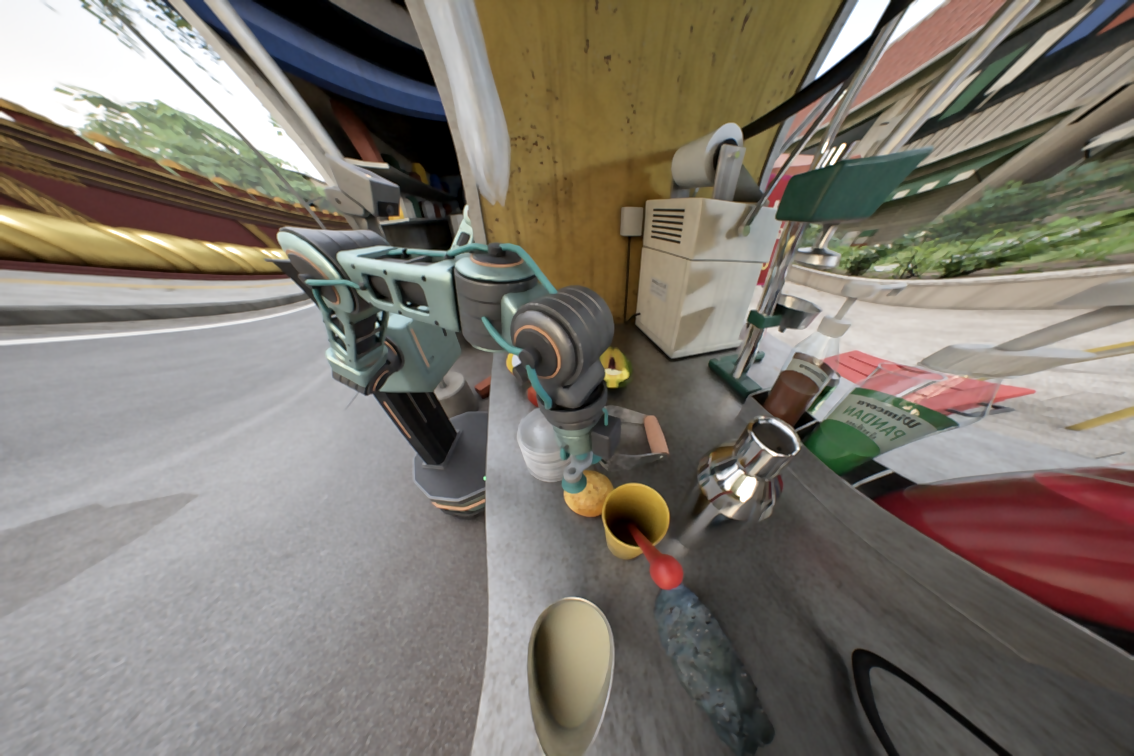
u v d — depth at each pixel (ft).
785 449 0.481
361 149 4.227
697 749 0.548
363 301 0.822
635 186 1.899
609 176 1.800
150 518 3.573
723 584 0.780
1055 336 0.627
